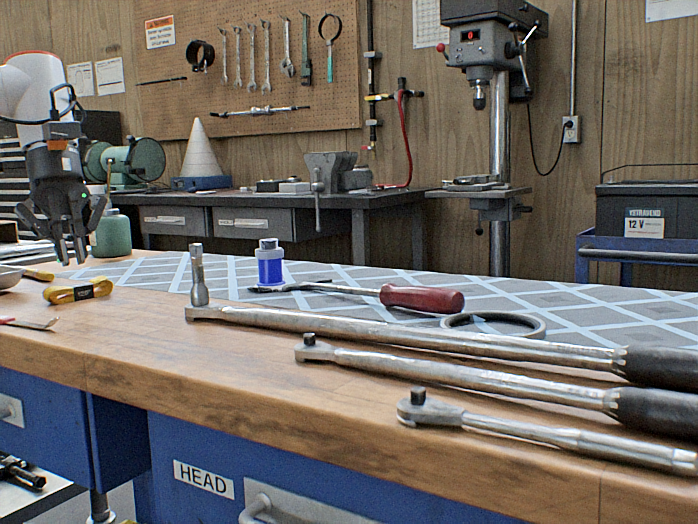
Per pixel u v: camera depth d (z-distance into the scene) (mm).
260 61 3364
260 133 3441
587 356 535
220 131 3604
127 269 1180
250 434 543
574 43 2470
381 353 571
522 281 939
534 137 2646
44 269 1220
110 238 1333
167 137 3858
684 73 2307
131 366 624
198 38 3587
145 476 1419
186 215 2988
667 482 370
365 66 3043
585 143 2536
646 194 1771
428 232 2992
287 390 539
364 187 2530
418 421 455
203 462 632
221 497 624
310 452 507
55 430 782
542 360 557
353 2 2996
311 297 889
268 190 2700
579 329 685
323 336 697
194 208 2950
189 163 3423
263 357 631
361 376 566
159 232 3116
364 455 477
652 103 2380
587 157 2540
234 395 547
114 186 3484
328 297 885
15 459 1586
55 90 882
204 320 786
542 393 474
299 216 2655
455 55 2189
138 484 1439
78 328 769
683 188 1716
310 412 501
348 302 850
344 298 876
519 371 565
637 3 2357
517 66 2313
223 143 3641
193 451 638
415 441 449
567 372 558
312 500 553
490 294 866
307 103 3235
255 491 592
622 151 2464
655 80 2363
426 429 453
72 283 1065
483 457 421
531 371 564
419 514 494
